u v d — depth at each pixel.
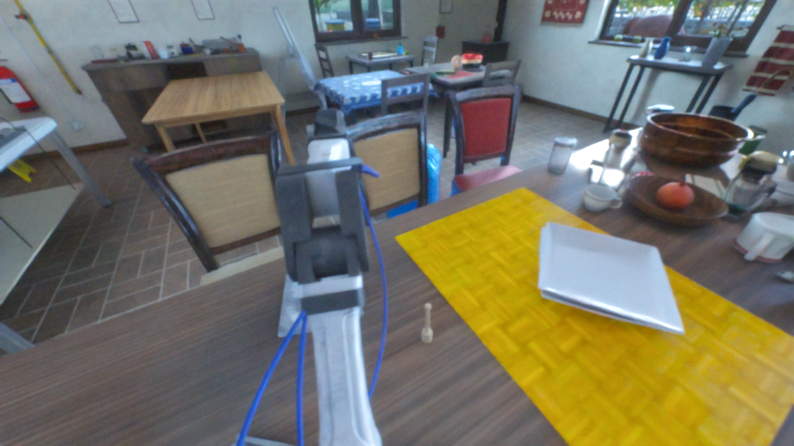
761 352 0.550
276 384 0.524
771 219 0.735
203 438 0.461
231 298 0.680
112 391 0.520
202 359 0.564
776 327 0.592
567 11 3.660
